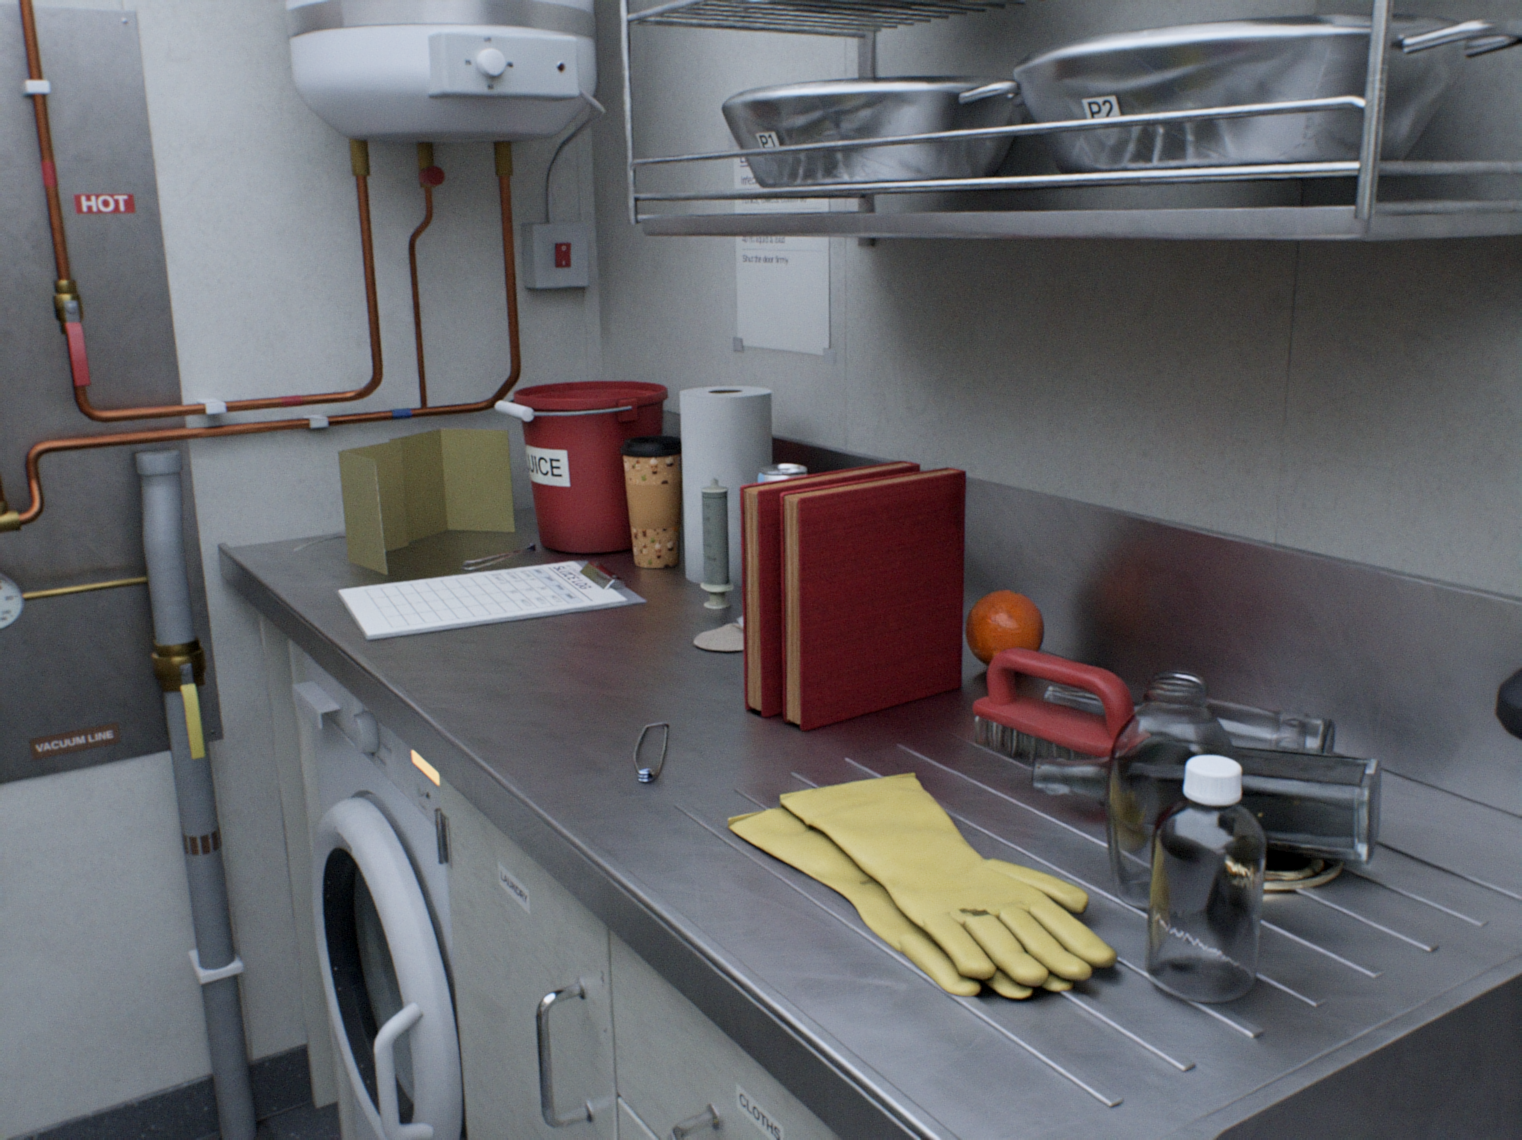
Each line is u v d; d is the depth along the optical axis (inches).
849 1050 29.19
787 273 68.41
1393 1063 29.93
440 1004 58.64
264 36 72.98
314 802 75.09
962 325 58.25
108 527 73.58
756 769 44.82
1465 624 40.82
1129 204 49.77
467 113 65.49
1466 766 41.47
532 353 84.59
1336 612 44.45
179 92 71.36
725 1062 35.52
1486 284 39.35
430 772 56.62
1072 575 54.21
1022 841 39.38
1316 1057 29.21
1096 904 35.74
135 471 73.73
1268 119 34.06
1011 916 33.77
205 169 72.75
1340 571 44.10
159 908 79.23
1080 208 51.76
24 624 72.34
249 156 73.77
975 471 58.94
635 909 36.41
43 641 73.00
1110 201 50.49
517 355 78.37
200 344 74.34
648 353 81.85
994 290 56.31
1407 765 43.13
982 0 51.28
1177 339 48.86
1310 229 30.65
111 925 77.98
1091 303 52.00
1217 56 33.56
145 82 70.44
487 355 83.08
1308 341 44.46
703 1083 36.81
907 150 47.08
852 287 64.25
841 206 64.03
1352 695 44.41
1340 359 43.59
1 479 70.42
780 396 70.69
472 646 58.24
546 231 81.64
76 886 76.54
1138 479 51.35
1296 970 32.50
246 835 81.09
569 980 43.94
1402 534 42.70
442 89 62.54
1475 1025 31.56
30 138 68.11
